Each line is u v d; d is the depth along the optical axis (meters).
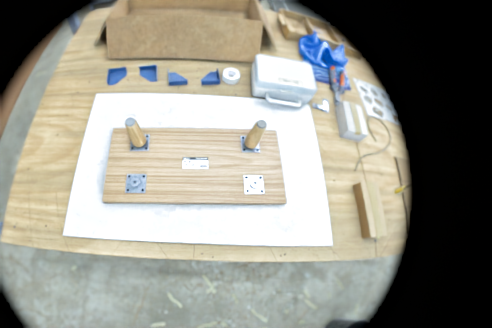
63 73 0.624
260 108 0.584
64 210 0.486
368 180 0.532
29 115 1.506
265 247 0.473
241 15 0.729
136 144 0.493
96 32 0.693
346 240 0.480
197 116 0.569
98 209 0.483
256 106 0.585
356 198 0.509
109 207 0.486
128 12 0.715
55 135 0.549
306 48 0.679
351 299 1.151
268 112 0.580
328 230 0.481
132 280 1.171
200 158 0.510
